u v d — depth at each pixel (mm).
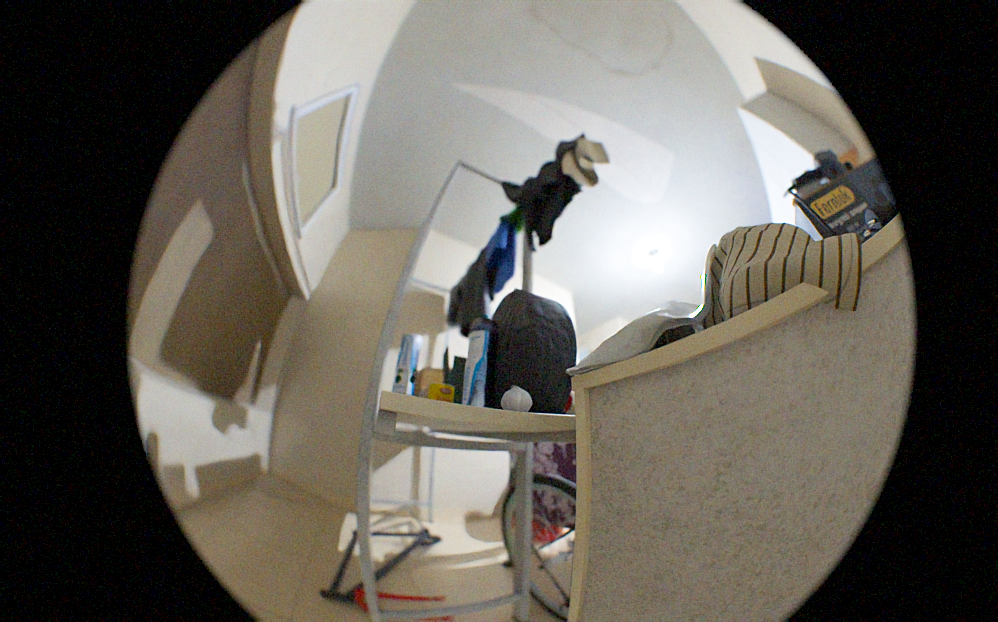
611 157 1552
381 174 1648
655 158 1469
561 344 445
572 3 385
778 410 107
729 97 681
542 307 480
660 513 163
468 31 617
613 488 222
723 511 112
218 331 566
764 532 66
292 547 349
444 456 1616
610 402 272
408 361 660
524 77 993
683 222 2044
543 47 760
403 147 1445
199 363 385
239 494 390
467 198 2014
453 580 595
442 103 1145
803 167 378
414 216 2165
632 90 971
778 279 123
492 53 806
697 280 2905
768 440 106
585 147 739
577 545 212
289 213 890
